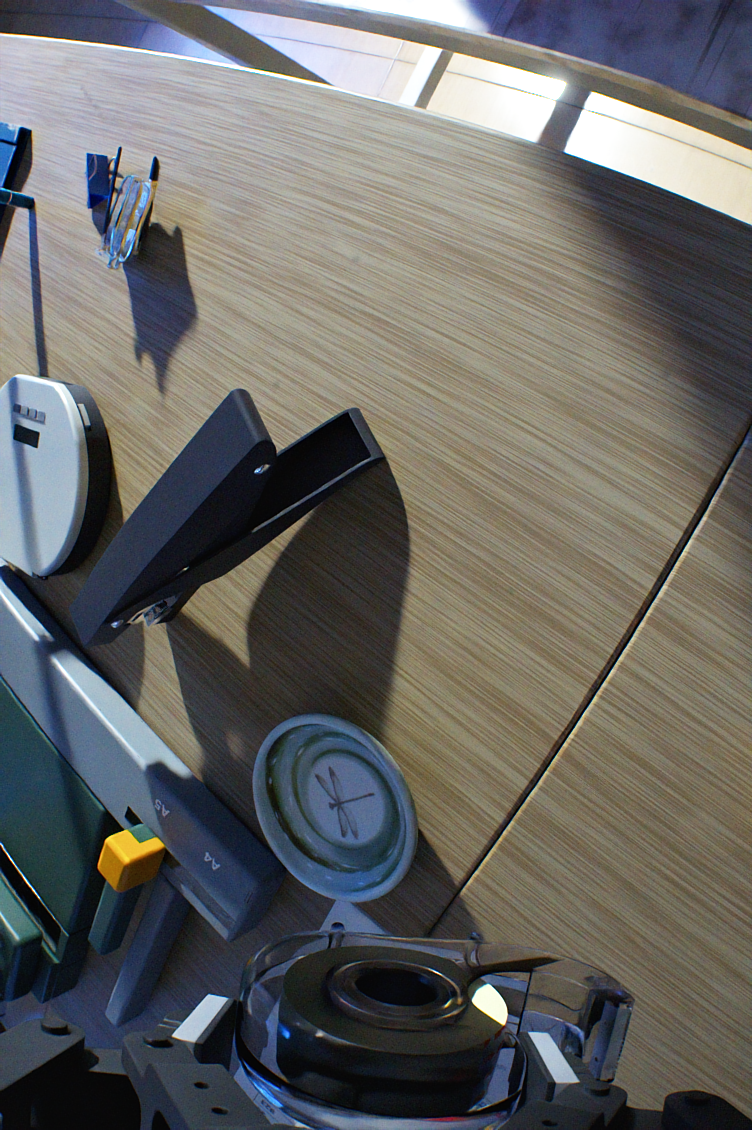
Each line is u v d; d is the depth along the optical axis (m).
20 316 0.517
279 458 0.360
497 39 0.345
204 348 0.409
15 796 0.508
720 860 0.273
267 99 0.376
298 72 0.779
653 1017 0.289
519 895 0.324
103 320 0.460
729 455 0.266
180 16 0.634
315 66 1.279
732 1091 0.267
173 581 0.364
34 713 0.480
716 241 0.261
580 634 0.303
